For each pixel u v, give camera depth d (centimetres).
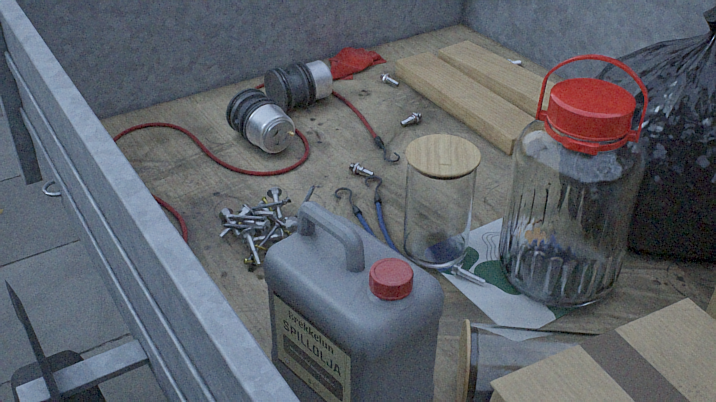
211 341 58.8
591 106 92.9
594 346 74.5
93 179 90.5
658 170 108.2
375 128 147.6
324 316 78.5
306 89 148.5
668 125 106.4
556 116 94.6
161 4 144.9
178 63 153.3
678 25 137.0
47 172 133.9
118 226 85.5
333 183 132.3
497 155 140.1
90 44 141.2
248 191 130.2
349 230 79.8
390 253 83.7
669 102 106.5
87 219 106.7
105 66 145.0
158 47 149.1
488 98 150.0
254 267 114.2
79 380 94.5
